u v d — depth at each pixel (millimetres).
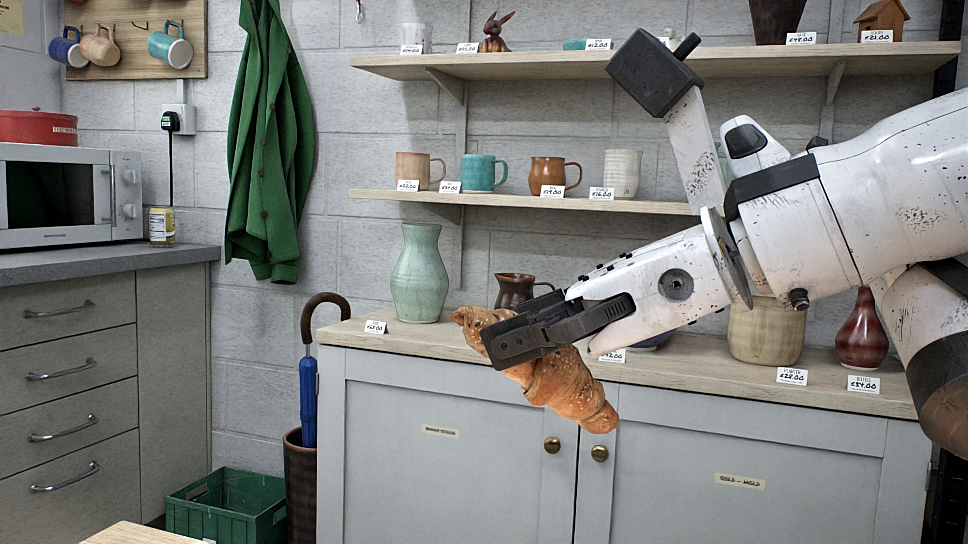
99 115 2245
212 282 2160
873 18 1368
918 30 1471
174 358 2045
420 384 1525
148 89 2168
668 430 1361
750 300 468
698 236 438
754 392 1285
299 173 1986
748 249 429
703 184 451
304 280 2046
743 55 1353
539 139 1770
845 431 1247
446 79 1700
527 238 1804
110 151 1995
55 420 1699
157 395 1995
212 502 2151
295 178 1995
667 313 437
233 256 1983
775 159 434
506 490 1490
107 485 1857
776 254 412
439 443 1533
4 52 2105
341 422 1604
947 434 396
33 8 2178
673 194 1670
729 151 469
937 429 401
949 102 388
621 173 1549
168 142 2162
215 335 2177
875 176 392
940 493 1178
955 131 374
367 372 1567
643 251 463
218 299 2158
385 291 1960
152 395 1978
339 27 1926
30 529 1659
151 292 1946
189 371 2105
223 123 2086
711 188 450
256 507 2158
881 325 1406
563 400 524
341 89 1942
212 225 2138
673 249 437
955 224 379
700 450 1344
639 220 1703
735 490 1329
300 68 1930
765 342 1395
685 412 1339
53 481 1707
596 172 1727
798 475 1288
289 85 1943
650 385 1349
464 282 1877
